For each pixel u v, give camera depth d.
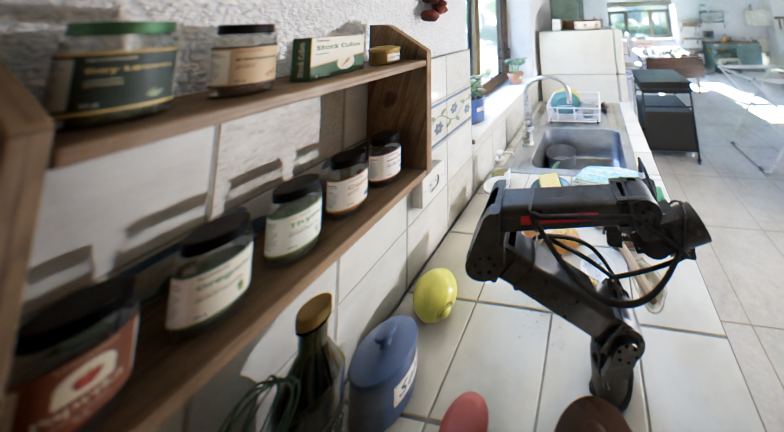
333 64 0.349
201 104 0.234
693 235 0.400
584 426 0.281
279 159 0.351
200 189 0.281
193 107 0.225
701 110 3.309
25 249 0.140
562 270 0.411
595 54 1.804
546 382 0.396
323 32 0.435
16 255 0.137
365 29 0.514
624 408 0.351
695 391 0.381
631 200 0.405
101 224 0.225
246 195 0.316
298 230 0.286
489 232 0.378
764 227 1.479
